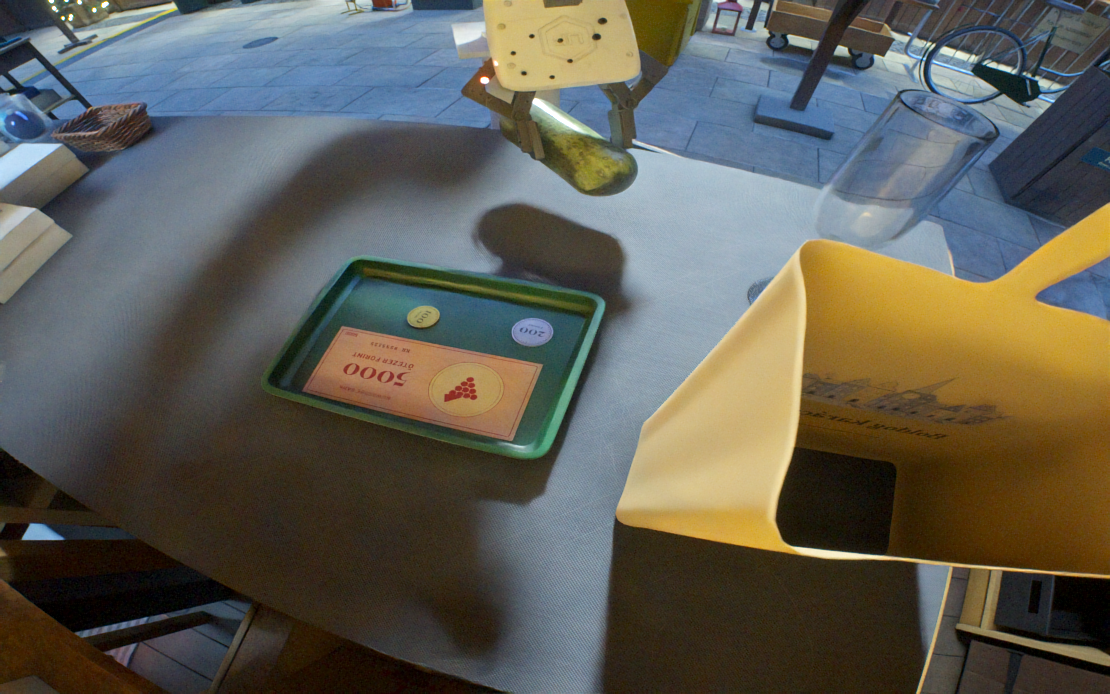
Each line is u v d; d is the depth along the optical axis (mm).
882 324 125
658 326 337
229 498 269
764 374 101
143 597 667
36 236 367
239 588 238
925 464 252
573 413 303
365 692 417
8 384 309
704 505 106
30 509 493
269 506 267
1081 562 125
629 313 343
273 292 356
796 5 2433
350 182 428
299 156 459
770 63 2441
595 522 267
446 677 524
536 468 285
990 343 117
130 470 275
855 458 284
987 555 174
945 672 822
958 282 96
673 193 414
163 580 746
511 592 245
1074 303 1445
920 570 242
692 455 143
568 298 334
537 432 293
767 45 2572
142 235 402
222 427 295
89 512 601
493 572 251
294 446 289
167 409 301
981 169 1912
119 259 385
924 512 234
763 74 2329
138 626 708
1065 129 1371
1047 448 165
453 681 517
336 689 403
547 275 361
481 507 272
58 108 2573
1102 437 138
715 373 150
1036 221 1709
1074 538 132
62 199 452
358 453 288
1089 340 98
